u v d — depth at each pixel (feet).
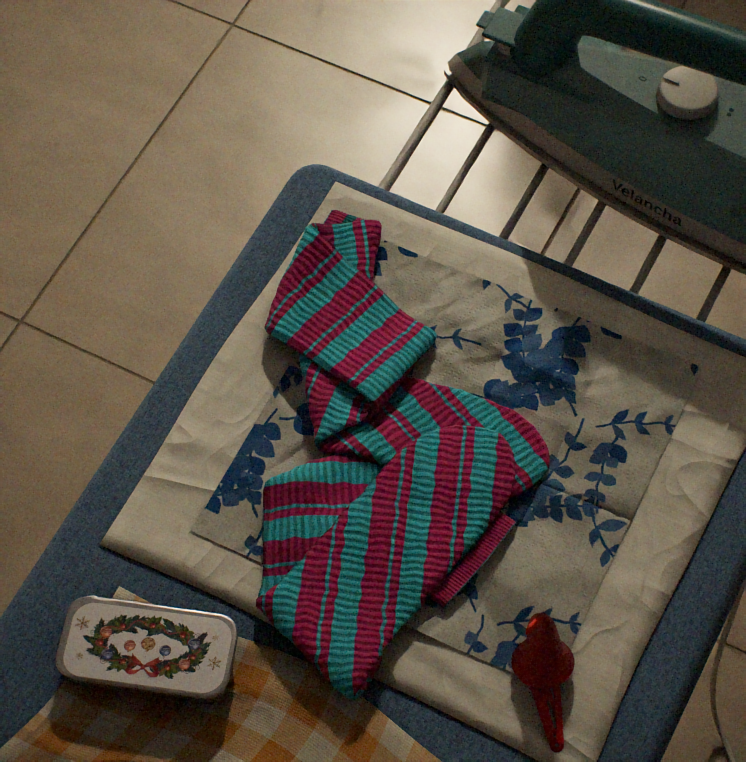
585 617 3.411
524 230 7.243
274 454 3.585
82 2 7.850
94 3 7.846
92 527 3.522
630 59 3.858
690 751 6.207
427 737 3.309
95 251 7.229
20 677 3.377
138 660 3.328
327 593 3.394
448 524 3.465
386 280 3.773
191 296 7.120
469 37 7.720
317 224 3.776
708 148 3.752
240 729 3.319
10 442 6.823
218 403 3.643
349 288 3.703
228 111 7.552
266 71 7.649
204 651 3.336
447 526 3.464
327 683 3.357
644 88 3.820
